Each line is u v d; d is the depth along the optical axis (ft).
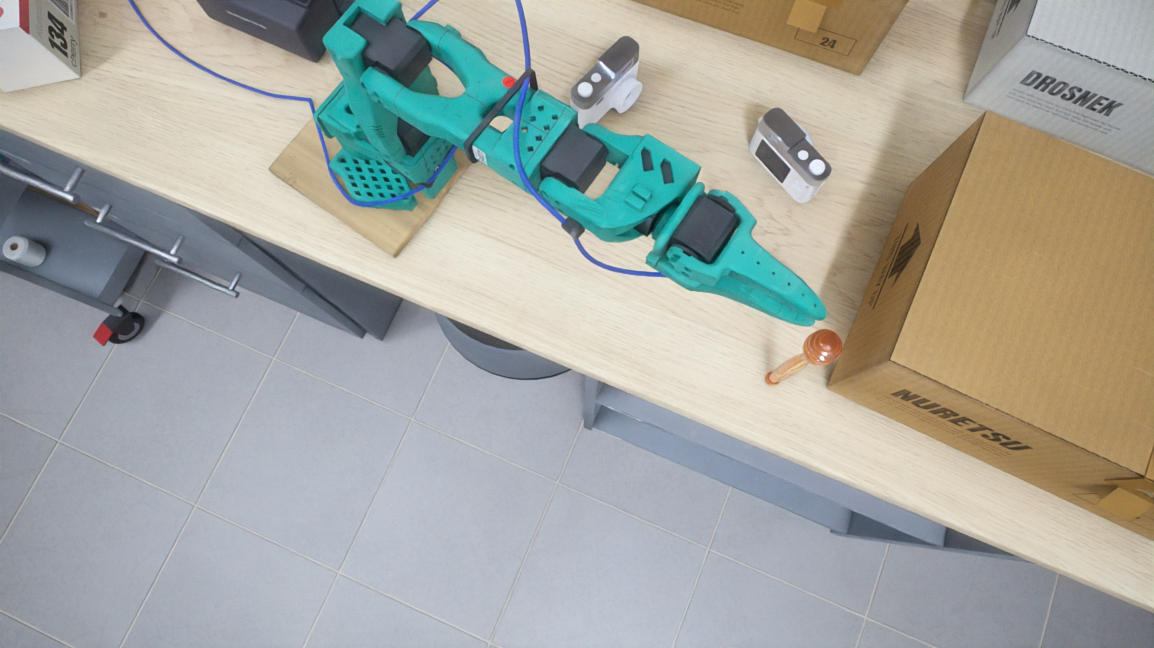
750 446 3.440
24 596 4.780
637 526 4.882
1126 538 2.034
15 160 3.485
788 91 2.378
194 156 2.326
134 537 4.870
